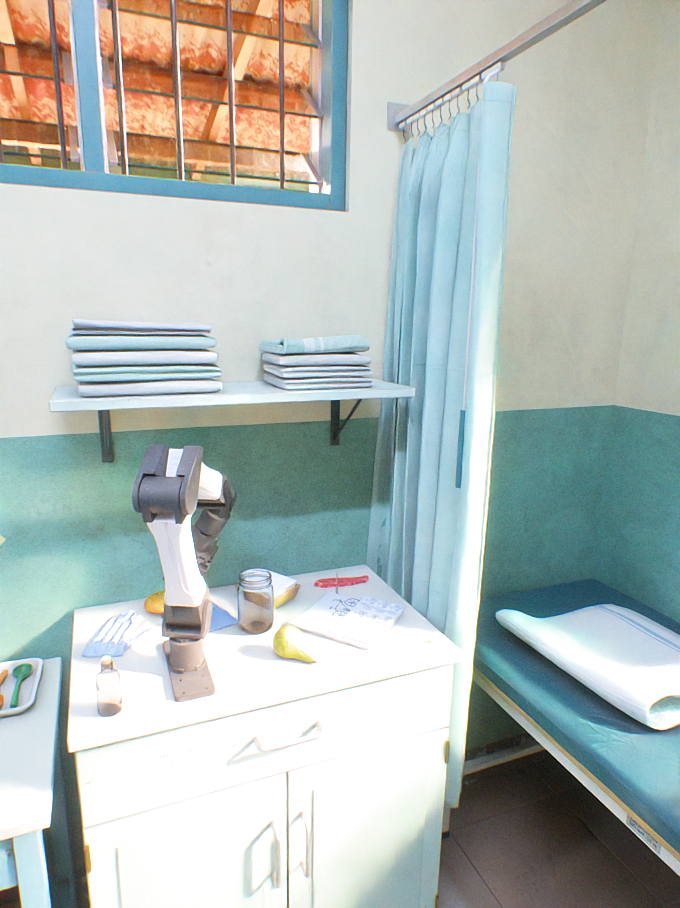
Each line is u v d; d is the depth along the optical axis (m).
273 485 1.452
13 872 0.943
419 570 1.359
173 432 1.334
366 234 1.396
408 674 1.164
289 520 1.490
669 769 1.079
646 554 1.736
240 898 1.131
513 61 1.435
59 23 2.340
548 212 1.567
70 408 1.022
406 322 1.342
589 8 0.845
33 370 1.202
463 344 1.179
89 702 1.014
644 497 1.727
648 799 1.016
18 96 2.586
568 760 1.207
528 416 1.695
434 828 1.288
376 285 1.434
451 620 1.235
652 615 1.641
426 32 1.341
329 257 1.376
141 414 1.300
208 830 1.070
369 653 1.170
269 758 1.087
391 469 1.564
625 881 1.612
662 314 1.627
